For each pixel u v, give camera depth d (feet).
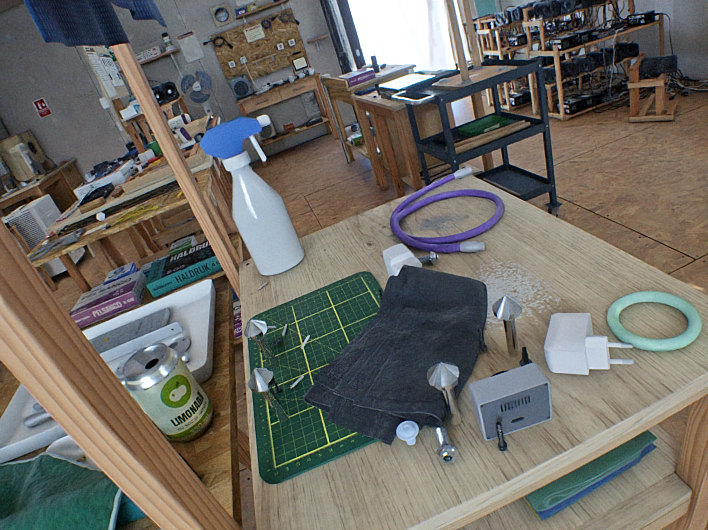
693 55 10.609
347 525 0.995
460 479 1.008
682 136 8.313
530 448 1.017
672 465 1.502
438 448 1.042
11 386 2.487
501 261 1.712
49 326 0.605
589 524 1.438
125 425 0.698
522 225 1.892
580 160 8.773
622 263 1.473
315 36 16.447
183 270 5.802
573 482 1.473
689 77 11.008
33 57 14.238
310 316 1.781
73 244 5.266
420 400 1.166
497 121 7.174
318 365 1.507
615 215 6.702
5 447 1.813
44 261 5.200
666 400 1.011
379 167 10.381
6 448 1.817
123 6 0.738
